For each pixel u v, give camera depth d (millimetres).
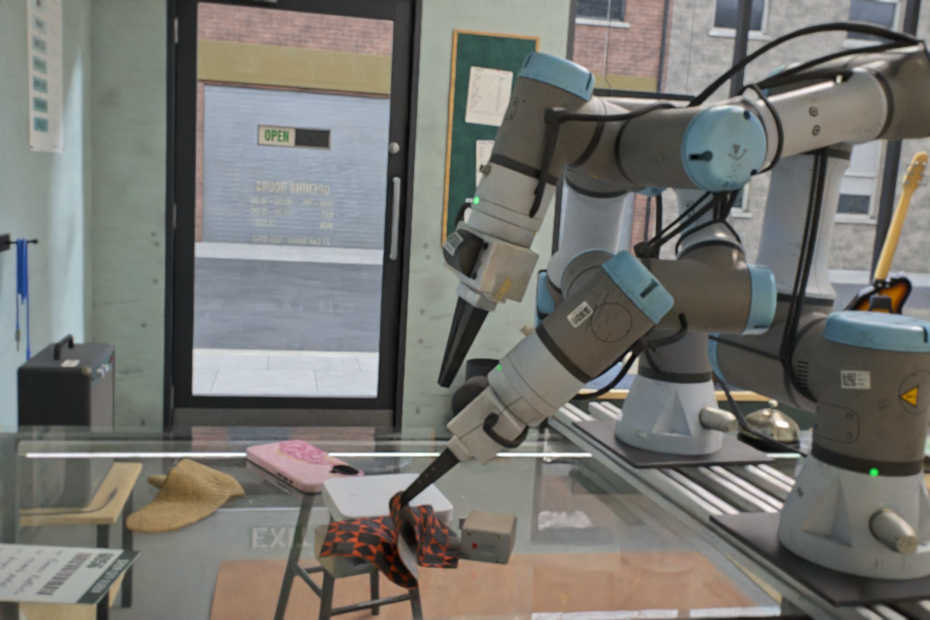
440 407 4283
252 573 2946
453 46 4022
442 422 4296
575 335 721
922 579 763
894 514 756
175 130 3948
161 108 3857
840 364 777
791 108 728
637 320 716
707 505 926
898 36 749
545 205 775
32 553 794
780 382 845
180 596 2772
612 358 735
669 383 1086
